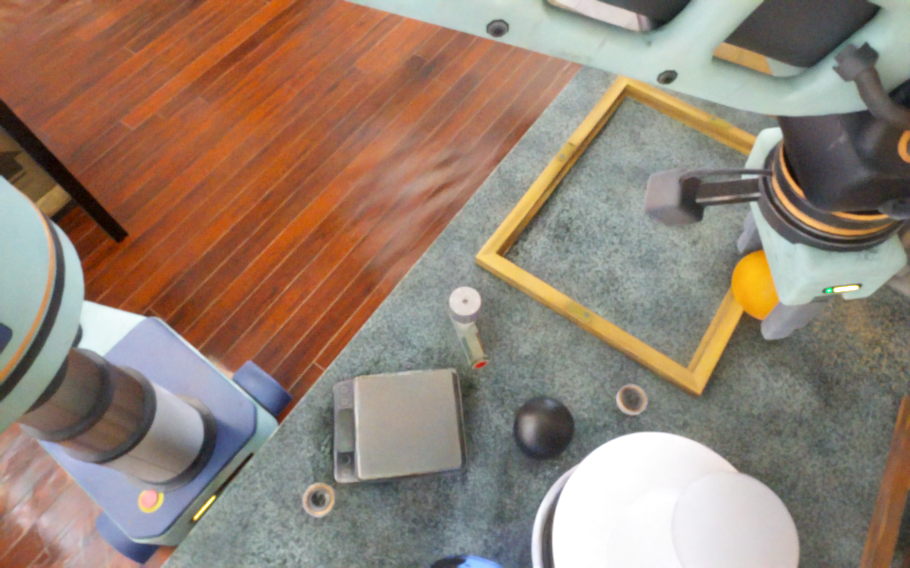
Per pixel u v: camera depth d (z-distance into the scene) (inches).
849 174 8.90
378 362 24.91
